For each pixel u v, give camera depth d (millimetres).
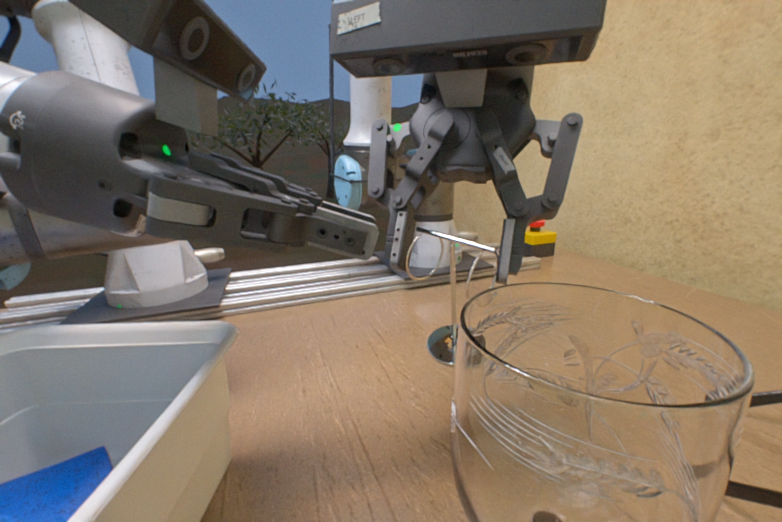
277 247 164
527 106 207
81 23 265
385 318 473
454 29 147
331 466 244
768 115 501
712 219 580
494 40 143
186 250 497
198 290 504
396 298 541
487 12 142
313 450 258
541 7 135
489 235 1225
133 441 246
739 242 549
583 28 131
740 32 520
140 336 232
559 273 648
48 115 146
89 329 233
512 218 202
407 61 167
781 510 210
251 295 507
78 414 238
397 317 475
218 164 173
